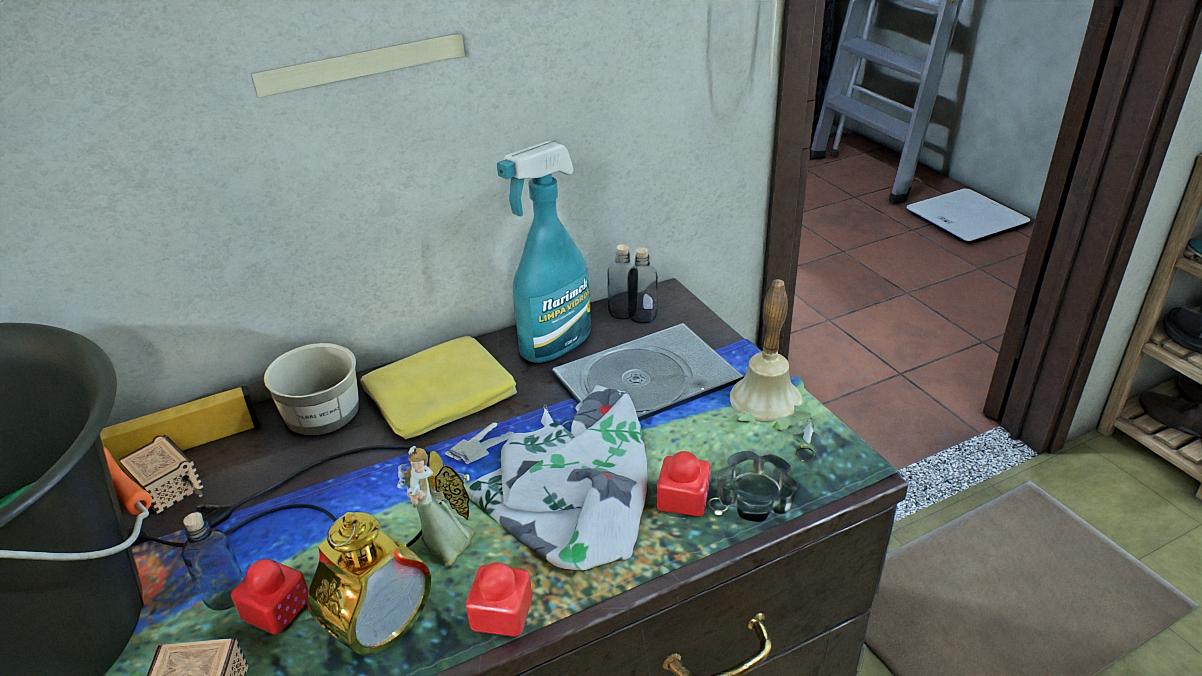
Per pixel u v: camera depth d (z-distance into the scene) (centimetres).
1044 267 189.9
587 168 108.5
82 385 71.5
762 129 117.8
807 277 274.3
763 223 126.6
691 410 98.7
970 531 184.9
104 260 88.1
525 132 102.2
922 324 250.3
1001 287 264.9
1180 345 189.1
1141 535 182.4
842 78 332.9
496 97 98.3
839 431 94.4
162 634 76.1
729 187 120.3
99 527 68.5
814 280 272.7
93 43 78.2
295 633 75.7
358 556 74.3
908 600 171.0
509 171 92.6
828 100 334.0
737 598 84.5
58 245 85.4
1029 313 196.1
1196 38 149.2
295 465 93.8
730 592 83.3
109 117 81.8
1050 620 165.7
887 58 305.5
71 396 74.3
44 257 85.4
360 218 98.3
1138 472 197.7
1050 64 277.8
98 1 76.8
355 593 68.4
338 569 68.8
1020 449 205.6
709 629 85.0
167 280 92.0
